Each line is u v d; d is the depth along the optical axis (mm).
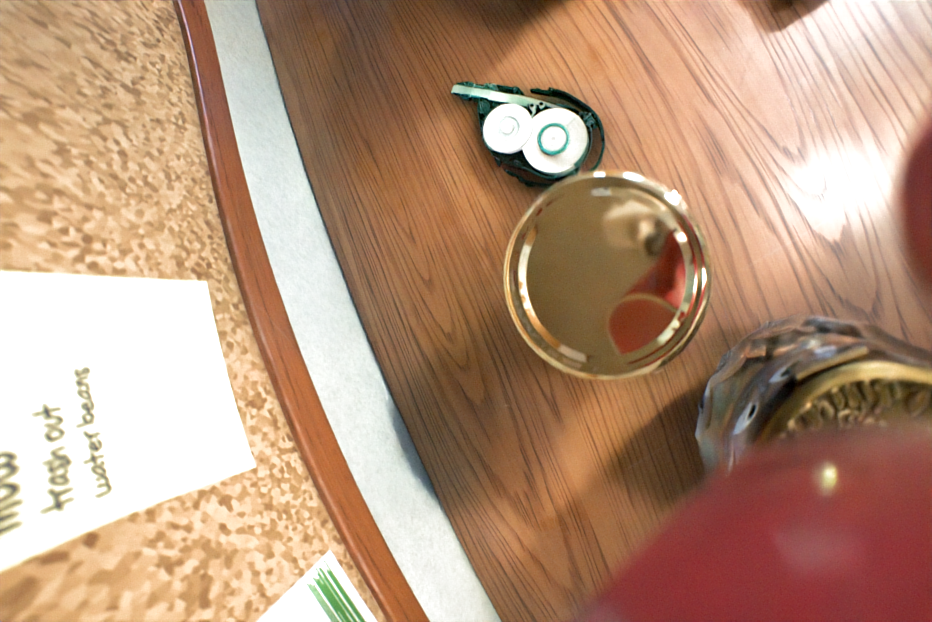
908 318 142
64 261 107
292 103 280
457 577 237
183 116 176
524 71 207
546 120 196
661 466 196
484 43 214
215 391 144
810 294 159
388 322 258
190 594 101
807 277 159
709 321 181
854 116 143
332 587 146
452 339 240
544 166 199
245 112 241
